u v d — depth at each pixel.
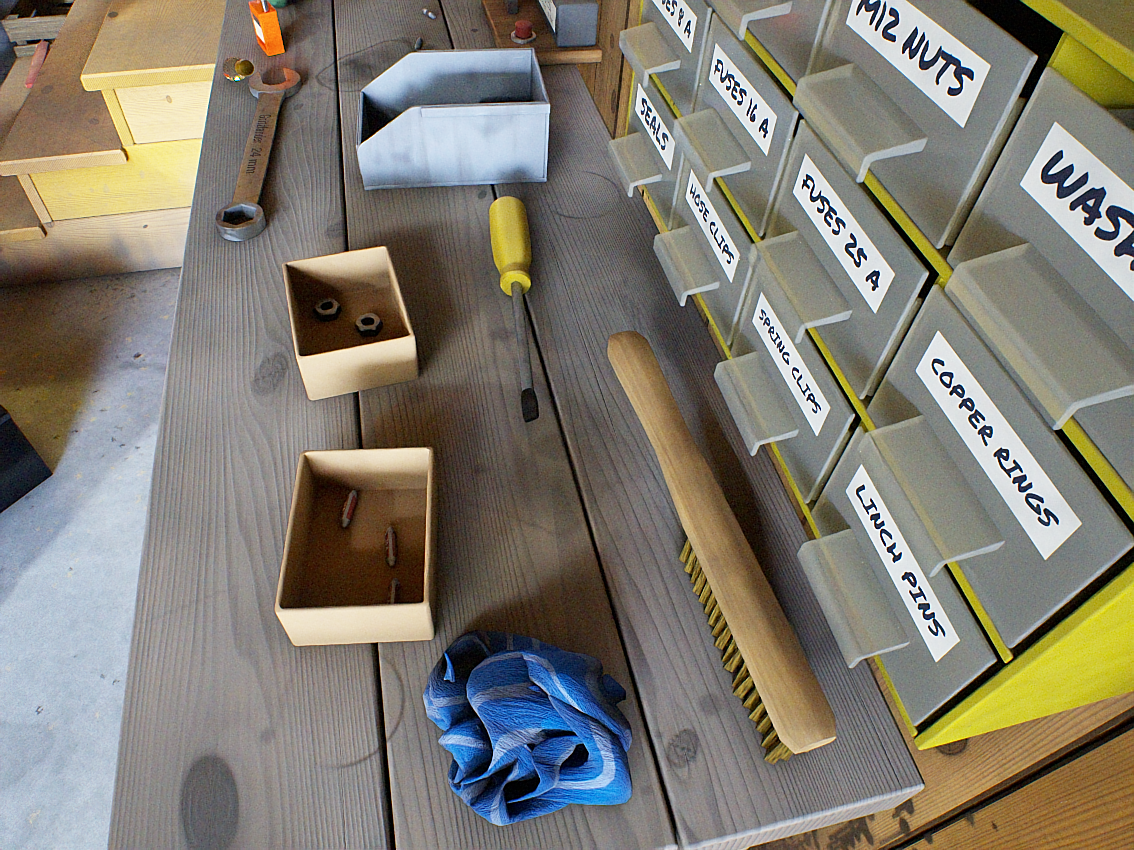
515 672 0.354
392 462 0.441
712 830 0.351
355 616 0.375
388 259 0.541
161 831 0.338
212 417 0.492
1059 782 0.471
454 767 0.356
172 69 1.556
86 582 1.374
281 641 0.399
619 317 0.572
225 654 0.393
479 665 0.361
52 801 1.137
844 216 0.336
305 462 0.429
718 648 0.409
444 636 0.406
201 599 0.412
